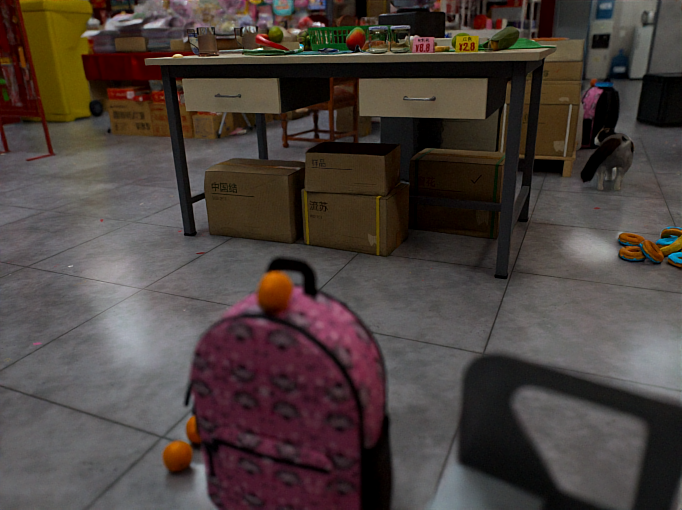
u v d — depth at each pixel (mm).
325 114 6247
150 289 1947
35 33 5974
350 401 798
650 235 2306
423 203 2329
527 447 659
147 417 1281
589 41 9639
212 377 879
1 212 2913
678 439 554
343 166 2116
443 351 1510
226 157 4110
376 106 1894
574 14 7739
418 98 1794
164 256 2243
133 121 5179
